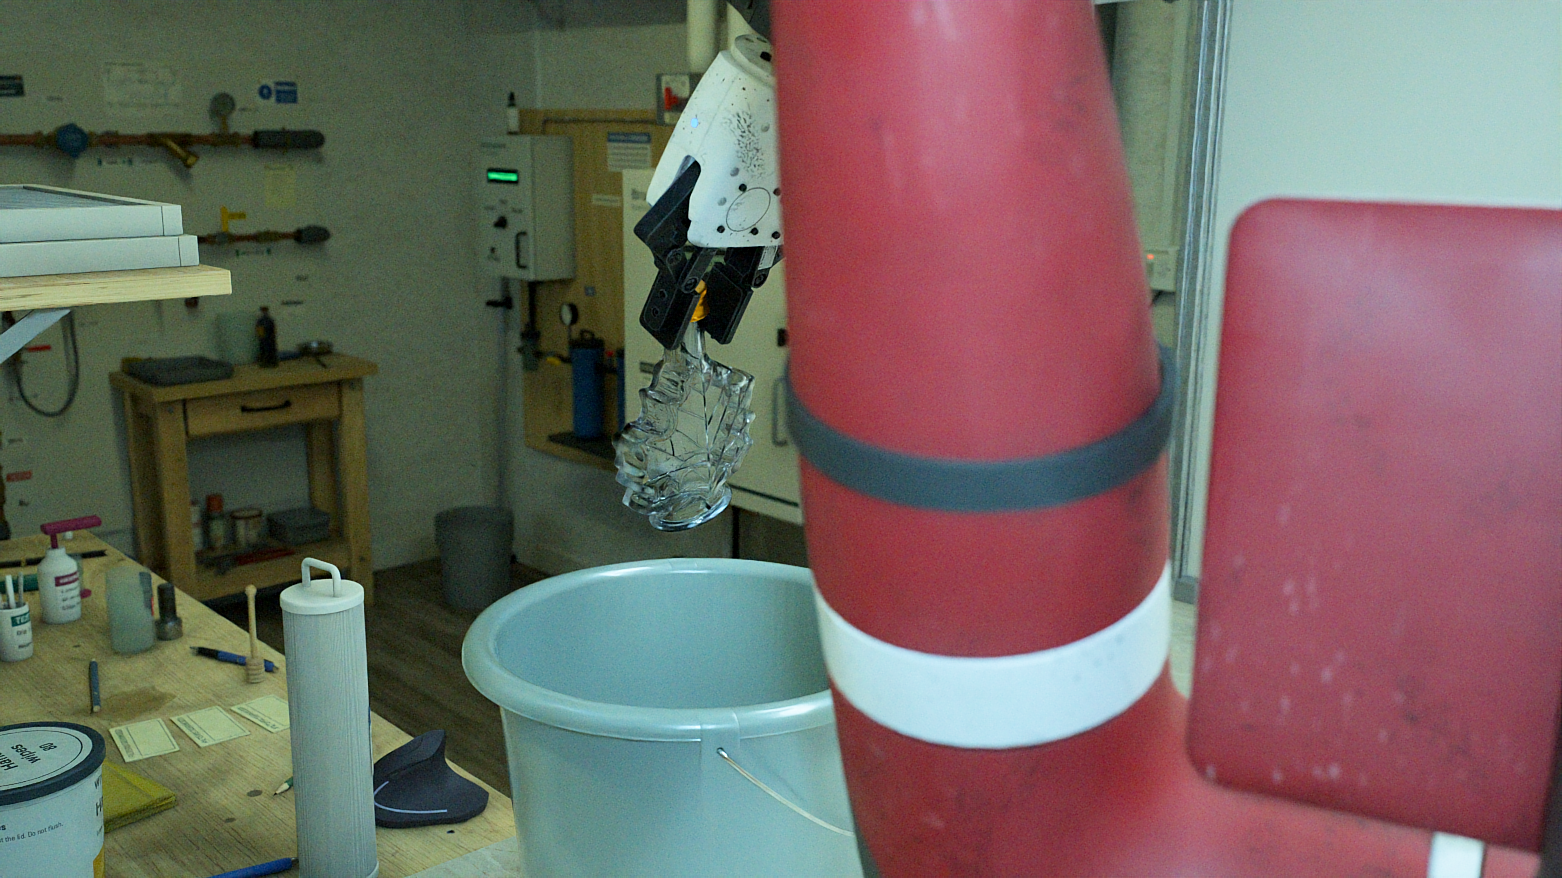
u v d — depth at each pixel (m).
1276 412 0.359
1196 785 0.423
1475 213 0.332
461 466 4.827
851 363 0.350
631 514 4.279
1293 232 0.350
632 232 3.317
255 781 1.340
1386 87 1.518
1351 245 0.344
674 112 3.279
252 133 4.124
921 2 0.294
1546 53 1.397
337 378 4.076
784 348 2.996
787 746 0.796
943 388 0.340
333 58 4.271
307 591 1.120
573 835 0.819
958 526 0.359
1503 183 1.444
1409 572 0.350
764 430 3.079
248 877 1.165
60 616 1.738
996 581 0.366
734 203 0.756
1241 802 0.419
